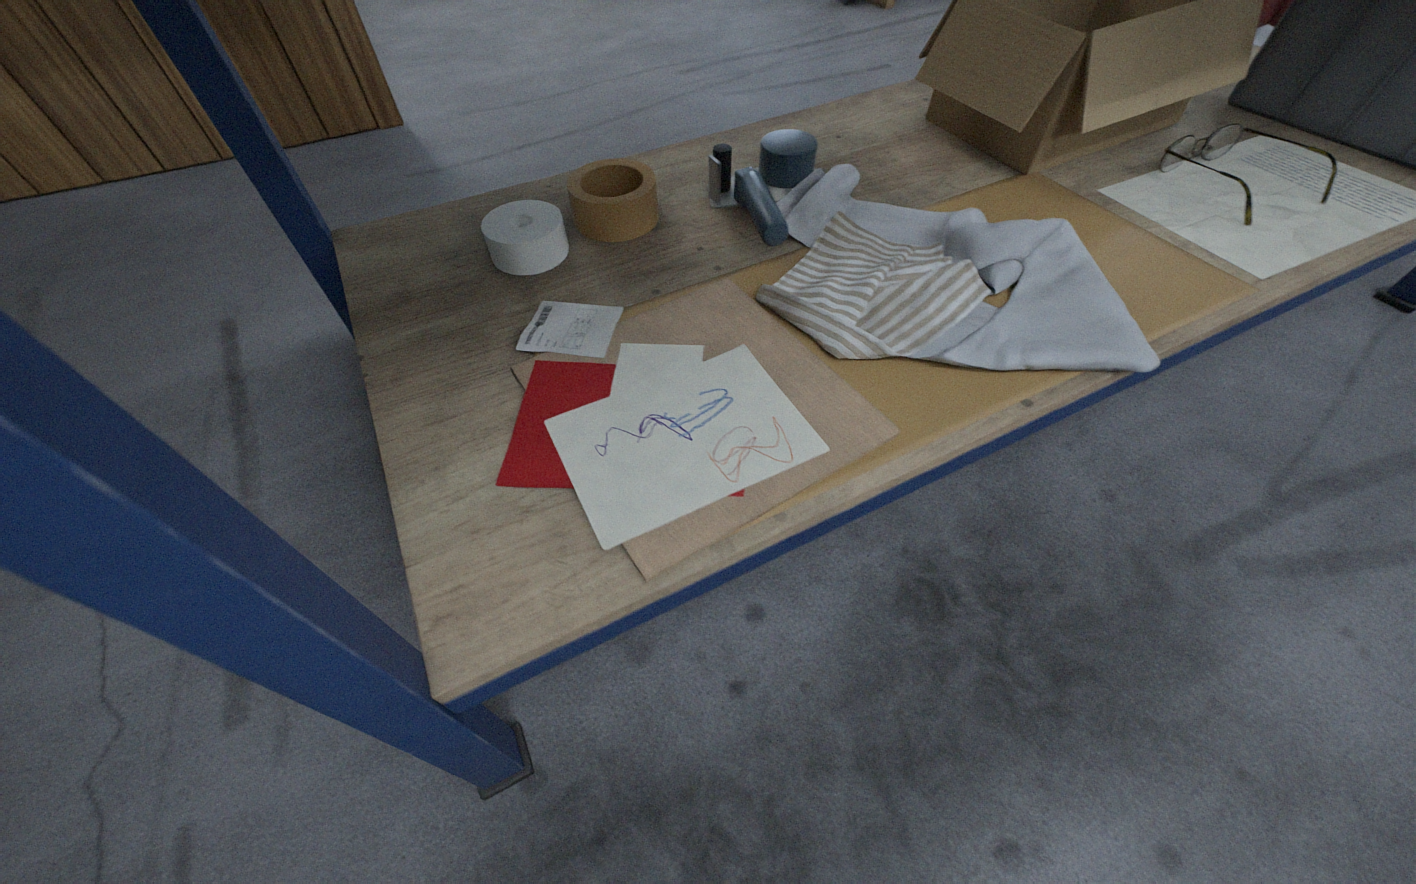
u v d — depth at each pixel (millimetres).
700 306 613
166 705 624
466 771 494
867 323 589
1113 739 579
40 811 569
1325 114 780
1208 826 535
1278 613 653
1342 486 751
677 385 540
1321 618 648
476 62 1732
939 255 652
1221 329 591
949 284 600
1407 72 711
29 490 167
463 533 455
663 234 707
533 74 1669
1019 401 524
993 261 599
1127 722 588
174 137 1314
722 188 751
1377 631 639
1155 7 808
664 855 529
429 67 1716
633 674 628
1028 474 776
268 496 788
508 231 646
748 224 715
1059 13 848
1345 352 896
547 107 1532
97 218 1233
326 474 808
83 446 174
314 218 681
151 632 224
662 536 443
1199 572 684
